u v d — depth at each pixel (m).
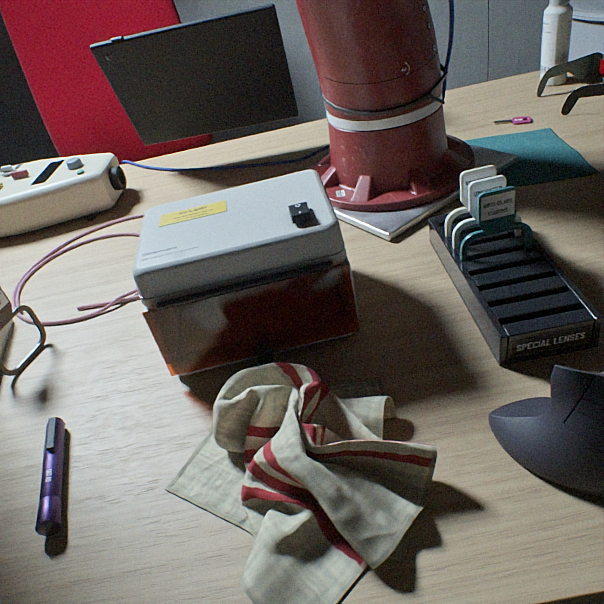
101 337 0.537
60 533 0.365
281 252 0.406
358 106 0.580
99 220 0.763
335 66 0.561
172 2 1.521
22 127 2.168
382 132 0.590
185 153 0.915
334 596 0.298
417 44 0.550
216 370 0.466
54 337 0.553
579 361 0.398
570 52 1.214
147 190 0.818
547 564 0.291
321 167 0.713
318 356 0.455
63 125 1.504
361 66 0.548
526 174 0.632
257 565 0.302
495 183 0.456
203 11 1.992
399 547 0.313
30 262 0.700
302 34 2.074
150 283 0.407
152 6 1.503
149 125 0.805
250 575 0.300
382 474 0.346
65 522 0.372
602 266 0.477
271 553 0.307
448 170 0.635
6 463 0.426
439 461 0.354
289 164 0.793
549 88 0.834
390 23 0.524
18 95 2.094
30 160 2.251
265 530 0.318
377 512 0.318
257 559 0.305
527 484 0.330
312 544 0.321
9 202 0.734
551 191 0.593
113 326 0.549
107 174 0.769
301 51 2.110
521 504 0.321
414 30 0.542
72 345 0.536
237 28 0.683
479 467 0.345
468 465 0.348
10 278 0.676
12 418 0.467
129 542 0.350
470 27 2.118
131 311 0.564
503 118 0.775
